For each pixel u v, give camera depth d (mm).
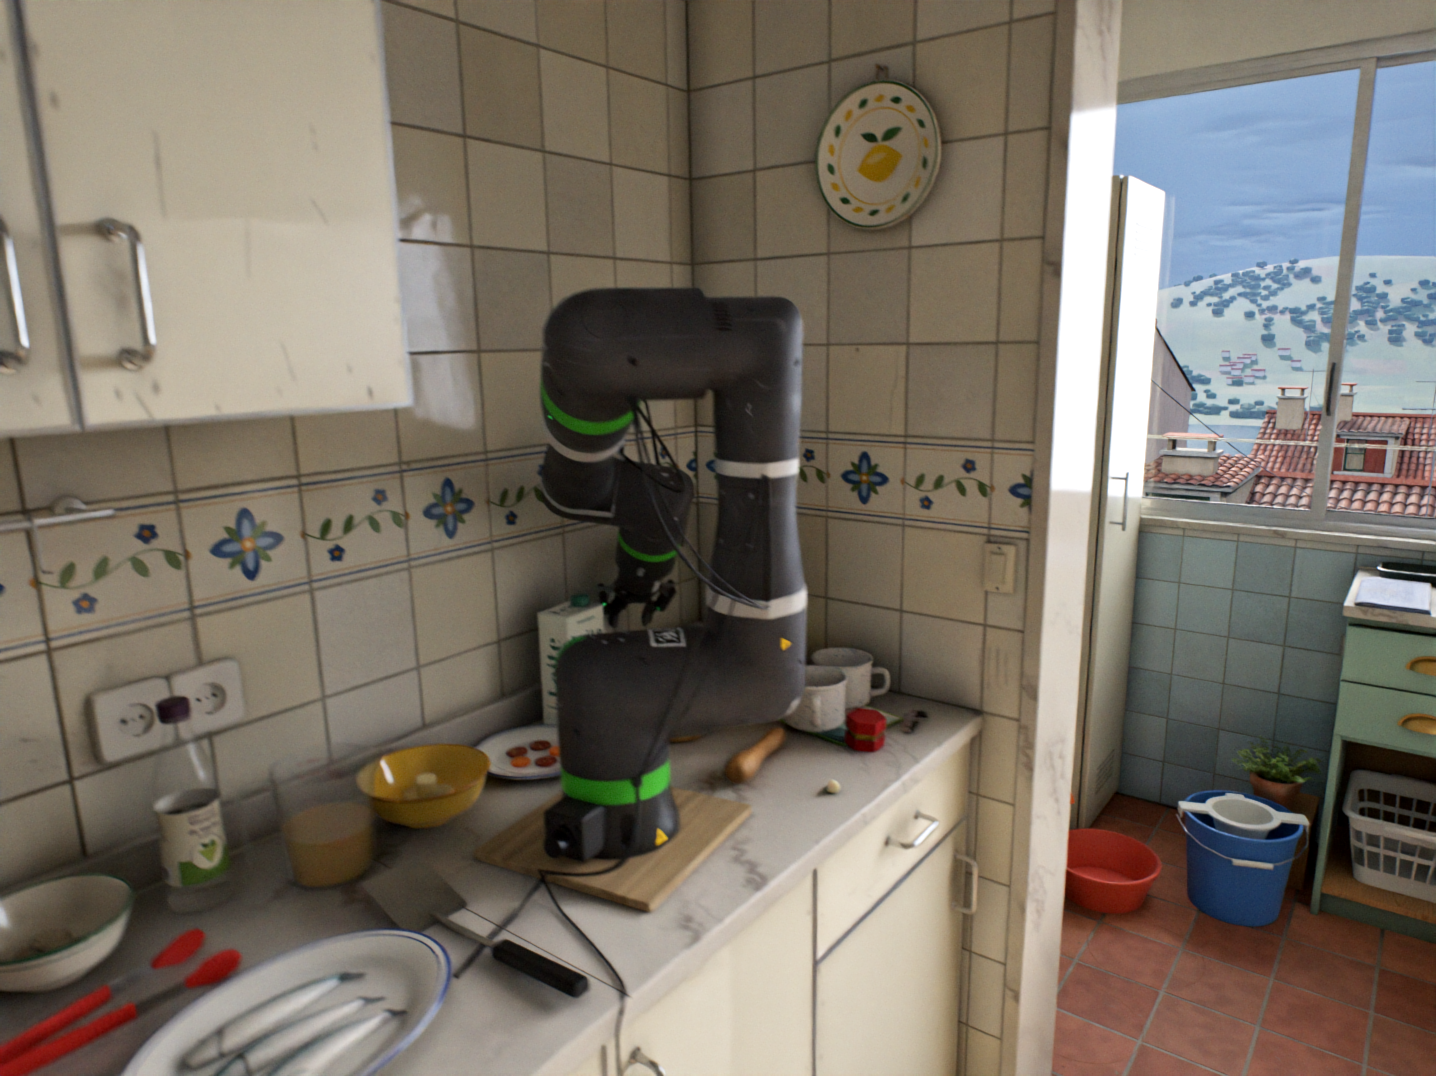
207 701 1145
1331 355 2649
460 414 1398
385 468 1309
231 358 800
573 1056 849
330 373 872
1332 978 2260
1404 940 2395
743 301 1064
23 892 988
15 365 655
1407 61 2463
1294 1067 1987
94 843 1067
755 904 1067
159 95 733
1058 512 1480
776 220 1650
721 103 1675
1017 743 1552
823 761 1405
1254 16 2585
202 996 876
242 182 790
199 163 762
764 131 1633
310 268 846
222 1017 868
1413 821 2670
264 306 817
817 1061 1280
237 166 786
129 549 1062
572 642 1136
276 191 814
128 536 1059
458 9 1316
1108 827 2977
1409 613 2227
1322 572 2718
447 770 1327
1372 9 2430
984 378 1476
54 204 686
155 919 1040
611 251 1605
